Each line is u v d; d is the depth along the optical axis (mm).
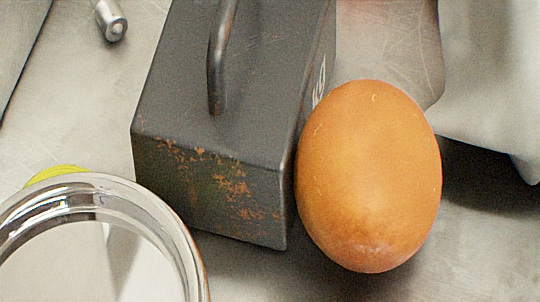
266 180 754
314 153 737
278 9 795
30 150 844
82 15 890
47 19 892
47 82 867
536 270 772
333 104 741
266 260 792
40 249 644
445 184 805
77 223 649
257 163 749
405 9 868
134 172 829
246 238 794
